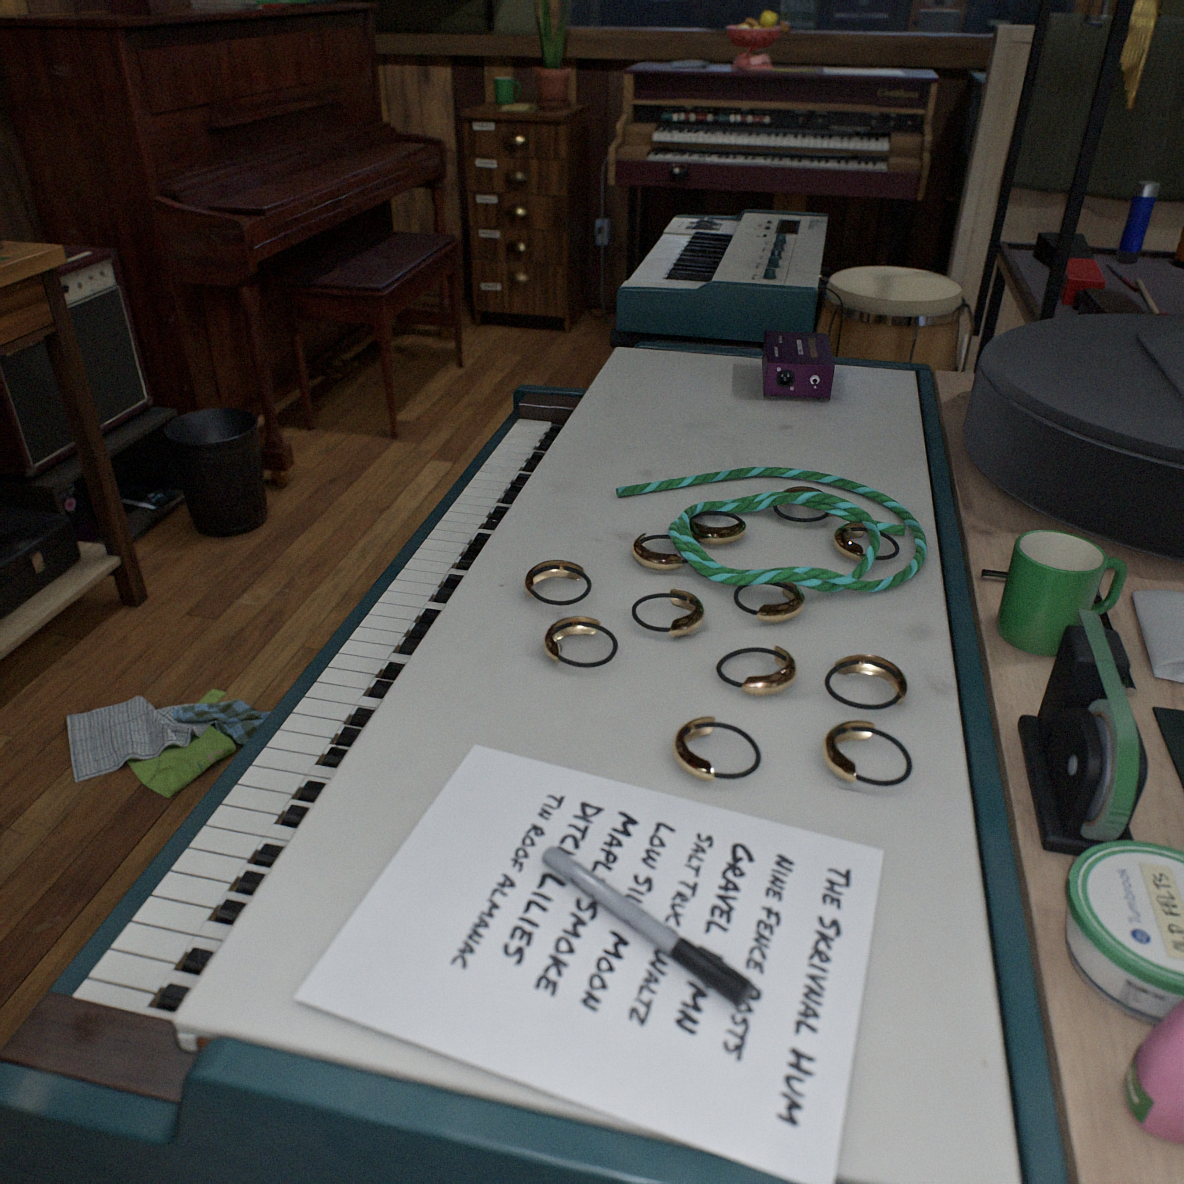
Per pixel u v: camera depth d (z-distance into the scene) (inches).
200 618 93.02
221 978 20.71
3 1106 21.60
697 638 31.39
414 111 168.79
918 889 22.84
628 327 60.06
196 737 78.14
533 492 40.11
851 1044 19.42
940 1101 18.53
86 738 78.16
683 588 33.93
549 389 58.57
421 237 140.28
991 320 90.05
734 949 21.32
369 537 106.49
